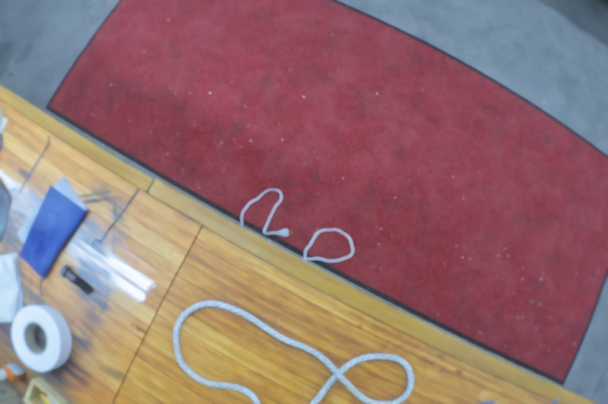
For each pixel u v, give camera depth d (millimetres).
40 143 952
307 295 885
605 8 2080
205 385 849
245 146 1896
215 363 858
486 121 1915
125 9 2051
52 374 846
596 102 1948
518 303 1759
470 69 1966
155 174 1881
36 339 862
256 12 2027
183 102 1939
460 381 846
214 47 1991
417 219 1833
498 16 2037
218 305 871
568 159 1882
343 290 886
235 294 885
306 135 1904
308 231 1827
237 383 850
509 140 1898
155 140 1906
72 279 868
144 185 930
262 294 885
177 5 2045
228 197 1855
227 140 1902
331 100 1934
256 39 1997
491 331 1739
